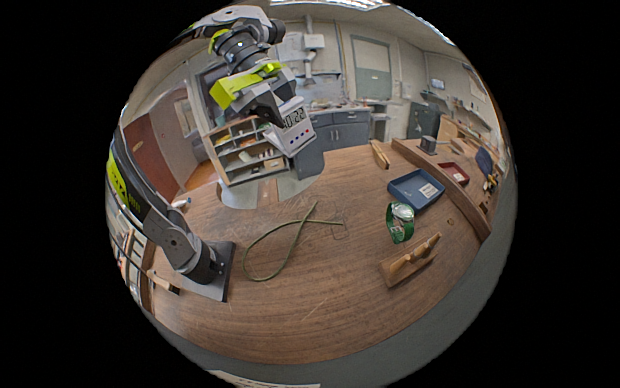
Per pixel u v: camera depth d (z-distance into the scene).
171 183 1.767
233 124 1.520
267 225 0.321
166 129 1.693
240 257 0.262
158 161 1.395
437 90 1.535
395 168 0.428
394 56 1.368
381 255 0.233
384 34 1.022
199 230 0.324
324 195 0.374
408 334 0.087
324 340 0.134
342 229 0.291
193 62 0.817
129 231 0.412
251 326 0.152
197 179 2.633
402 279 0.175
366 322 0.147
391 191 0.340
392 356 0.050
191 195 0.469
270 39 0.127
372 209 0.318
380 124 2.125
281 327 0.155
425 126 1.916
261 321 0.162
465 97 0.899
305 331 0.149
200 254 0.188
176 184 1.921
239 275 0.230
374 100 1.818
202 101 1.390
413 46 1.087
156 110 1.175
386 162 0.428
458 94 1.041
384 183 0.380
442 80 1.230
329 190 0.386
